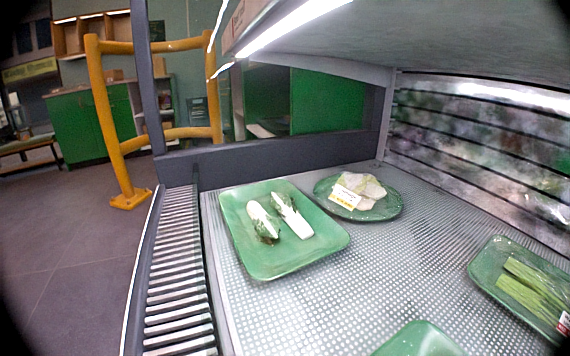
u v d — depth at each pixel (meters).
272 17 0.156
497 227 0.315
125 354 0.115
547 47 0.104
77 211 1.040
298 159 0.527
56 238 0.792
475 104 0.348
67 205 1.089
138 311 0.154
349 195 0.358
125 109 1.719
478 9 0.093
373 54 0.347
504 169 0.317
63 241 0.784
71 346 0.380
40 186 1.320
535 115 0.246
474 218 0.348
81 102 1.477
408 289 0.223
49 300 0.487
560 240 0.222
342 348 0.166
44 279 0.559
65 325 0.431
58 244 0.757
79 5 1.357
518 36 0.109
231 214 0.344
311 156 0.541
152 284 0.198
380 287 0.231
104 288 0.606
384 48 0.281
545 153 0.241
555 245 0.231
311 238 0.309
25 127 1.402
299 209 0.374
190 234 0.281
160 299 0.182
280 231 0.300
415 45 0.232
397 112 0.546
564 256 0.234
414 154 0.522
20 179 1.440
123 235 0.896
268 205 0.393
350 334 0.179
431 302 0.202
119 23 1.662
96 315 0.501
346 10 0.144
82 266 0.674
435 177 0.474
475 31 0.132
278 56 0.380
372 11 0.139
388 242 0.305
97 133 1.663
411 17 0.138
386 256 0.278
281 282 0.242
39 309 0.440
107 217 1.018
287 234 0.318
